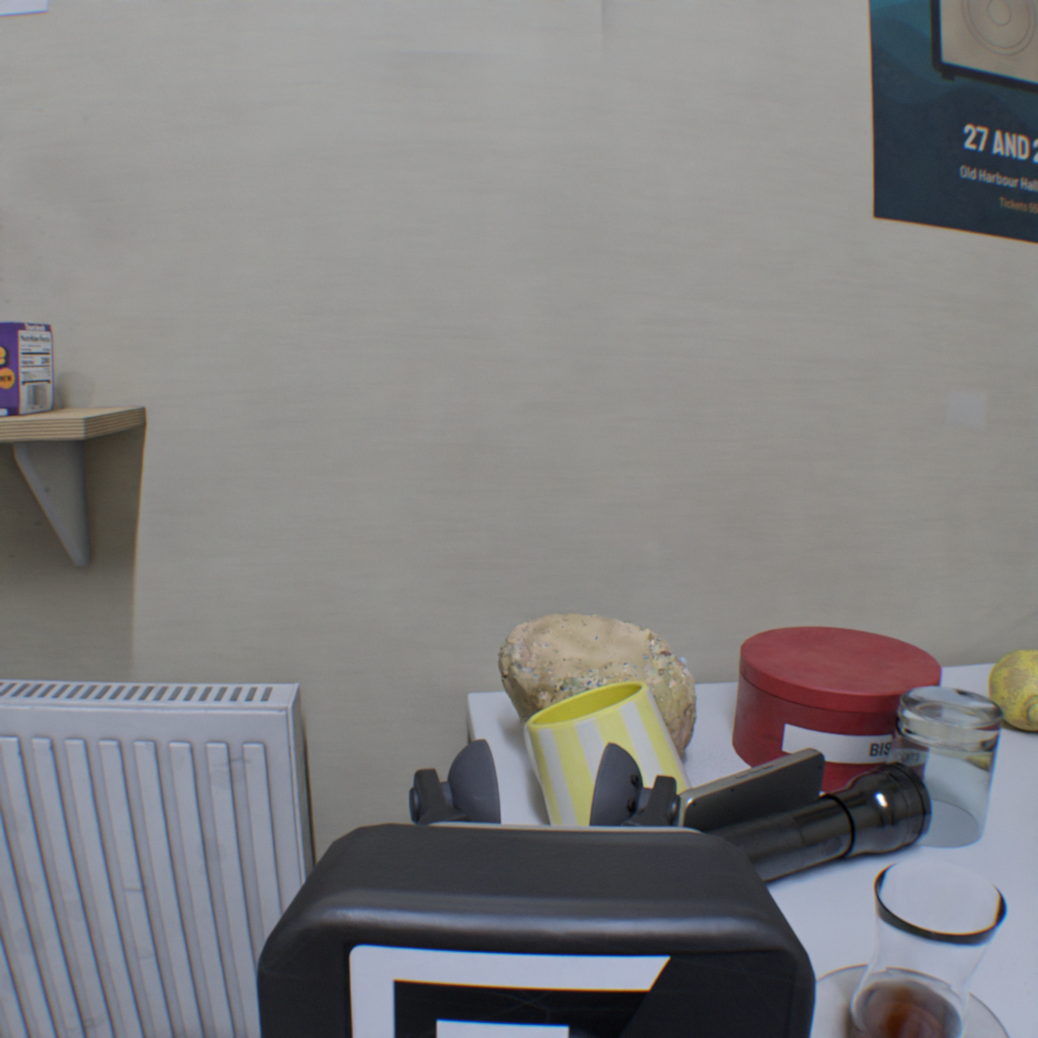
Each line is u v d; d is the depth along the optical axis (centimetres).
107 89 68.0
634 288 77.3
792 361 80.4
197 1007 75.5
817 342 80.3
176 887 73.1
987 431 84.4
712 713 76.8
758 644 70.3
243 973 75.1
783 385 80.7
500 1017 7.0
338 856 8.5
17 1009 73.4
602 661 60.0
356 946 7.0
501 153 73.6
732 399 80.4
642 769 50.7
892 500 84.5
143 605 77.8
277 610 79.4
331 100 70.9
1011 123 77.9
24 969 72.6
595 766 50.6
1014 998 36.9
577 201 75.2
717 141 75.4
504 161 73.7
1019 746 66.8
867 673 63.2
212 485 76.4
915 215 78.8
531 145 73.7
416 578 80.3
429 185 73.4
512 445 78.9
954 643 88.8
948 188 78.6
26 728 68.6
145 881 72.7
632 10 72.0
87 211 70.1
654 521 81.9
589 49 72.4
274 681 80.7
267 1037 7.1
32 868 70.6
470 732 76.4
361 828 9.2
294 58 69.7
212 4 67.6
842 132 76.4
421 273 74.9
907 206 78.5
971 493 85.5
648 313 77.9
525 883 7.8
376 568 79.7
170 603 78.0
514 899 7.4
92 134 68.7
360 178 72.6
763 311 79.1
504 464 79.2
